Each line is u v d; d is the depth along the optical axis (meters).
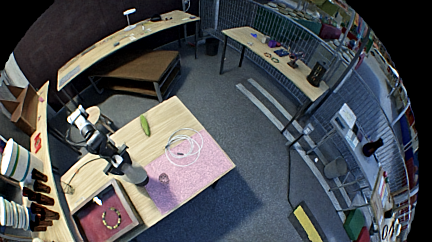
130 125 1.054
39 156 0.952
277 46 1.406
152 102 2.017
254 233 1.542
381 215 0.818
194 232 1.548
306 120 1.899
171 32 2.264
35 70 1.061
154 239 1.518
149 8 1.572
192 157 0.981
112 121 1.918
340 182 1.701
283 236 1.523
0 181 1.349
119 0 1.136
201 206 1.629
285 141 1.864
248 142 1.848
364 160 1.001
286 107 2.033
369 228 1.447
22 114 0.783
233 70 2.231
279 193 1.669
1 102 0.462
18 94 0.838
